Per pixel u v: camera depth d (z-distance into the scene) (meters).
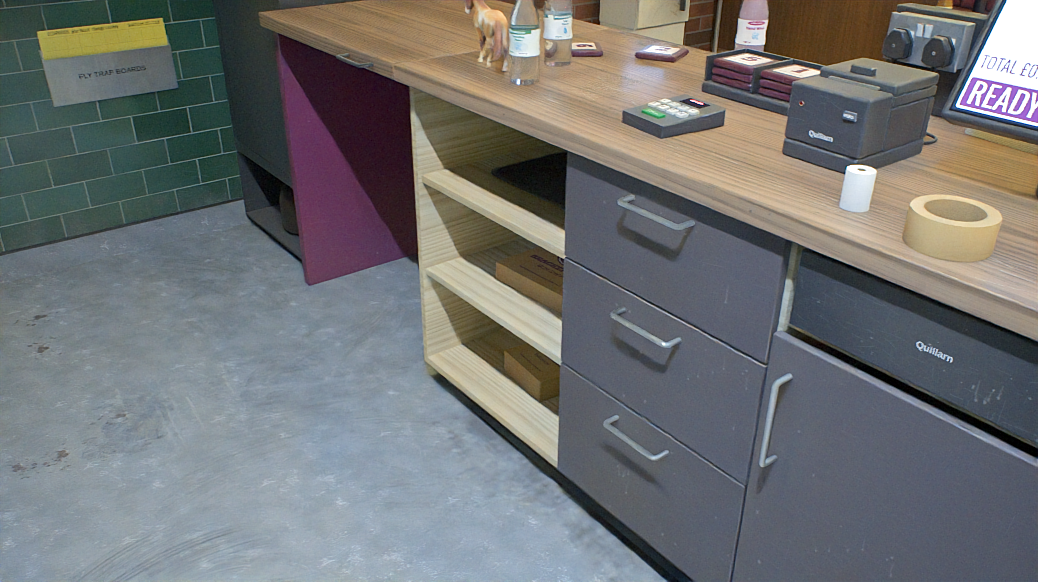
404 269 3.130
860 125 1.329
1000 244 1.149
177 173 3.249
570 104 1.725
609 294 1.649
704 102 1.622
